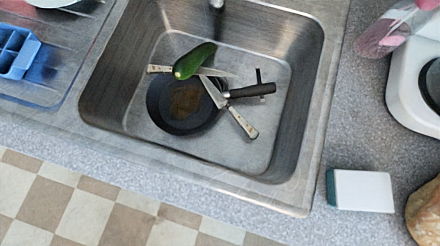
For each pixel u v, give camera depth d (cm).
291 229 36.5
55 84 43.5
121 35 49.2
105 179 38.4
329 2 48.2
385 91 43.0
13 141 40.0
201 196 37.7
